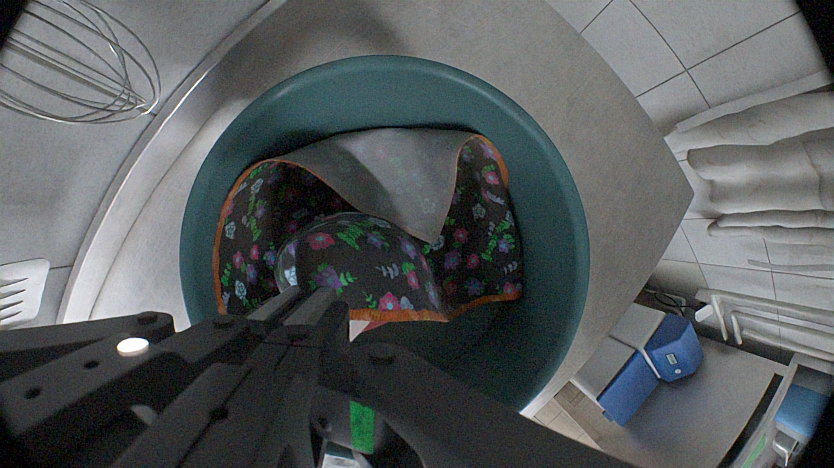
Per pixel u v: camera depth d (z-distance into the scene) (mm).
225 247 138
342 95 134
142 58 119
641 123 220
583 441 1169
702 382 561
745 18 154
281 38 190
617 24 363
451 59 207
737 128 259
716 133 310
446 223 192
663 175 222
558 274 138
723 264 495
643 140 220
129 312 192
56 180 106
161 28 114
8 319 60
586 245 118
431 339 194
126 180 155
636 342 713
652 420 630
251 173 137
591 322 219
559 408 1150
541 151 120
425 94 136
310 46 200
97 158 135
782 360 360
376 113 165
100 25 75
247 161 132
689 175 461
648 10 290
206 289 120
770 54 151
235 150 117
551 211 138
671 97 380
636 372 678
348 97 138
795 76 130
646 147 220
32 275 76
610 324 221
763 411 492
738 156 295
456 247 192
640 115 220
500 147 150
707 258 545
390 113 166
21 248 92
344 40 202
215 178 115
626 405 680
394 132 184
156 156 170
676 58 313
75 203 134
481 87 115
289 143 155
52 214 114
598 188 217
